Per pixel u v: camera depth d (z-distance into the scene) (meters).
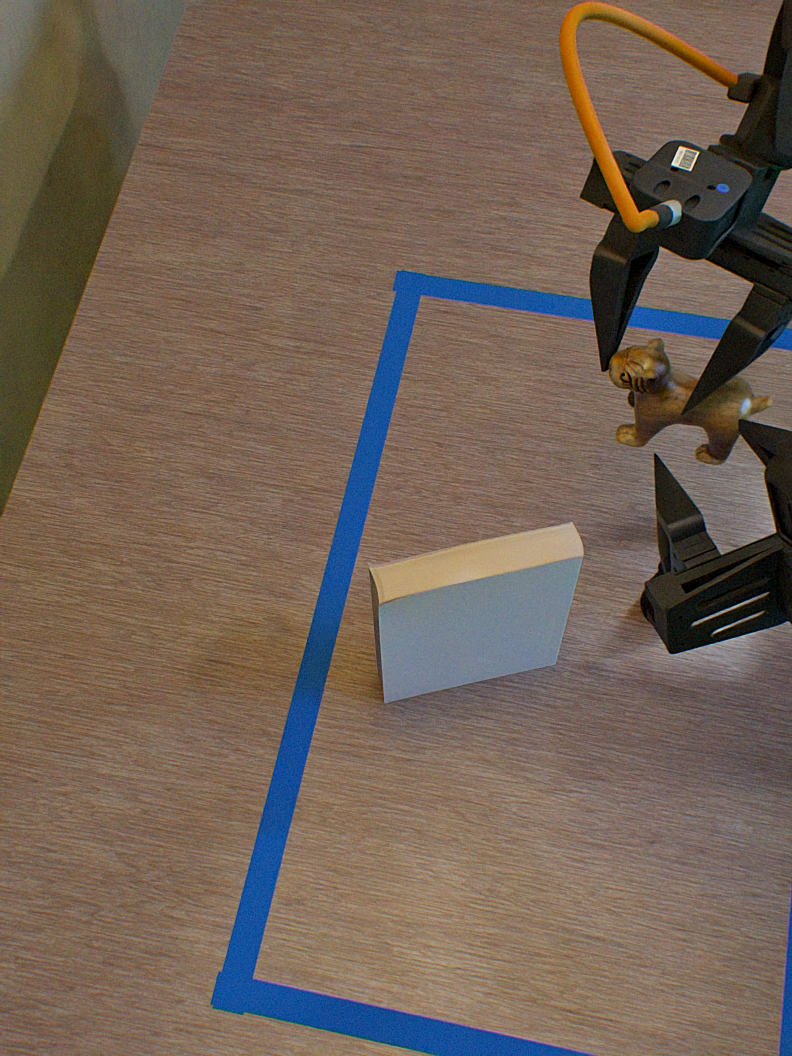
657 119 1.221
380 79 1.248
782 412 1.086
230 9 1.289
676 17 1.274
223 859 0.937
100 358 1.119
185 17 1.285
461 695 0.986
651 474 1.063
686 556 0.698
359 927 0.915
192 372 1.112
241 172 1.203
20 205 1.451
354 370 1.110
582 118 0.610
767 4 1.279
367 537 1.043
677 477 1.061
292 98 1.239
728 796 0.950
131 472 1.071
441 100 1.235
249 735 0.975
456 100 1.235
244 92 1.243
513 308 1.134
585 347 1.116
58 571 1.035
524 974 0.900
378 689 0.989
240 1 1.293
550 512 1.050
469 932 0.912
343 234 1.171
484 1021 0.888
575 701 0.982
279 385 1.105
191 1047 0.884
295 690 0.989
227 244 1.168
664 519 0.708
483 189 1.190
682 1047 0.879
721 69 0.702
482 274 1.150
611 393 1.096
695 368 1.105
